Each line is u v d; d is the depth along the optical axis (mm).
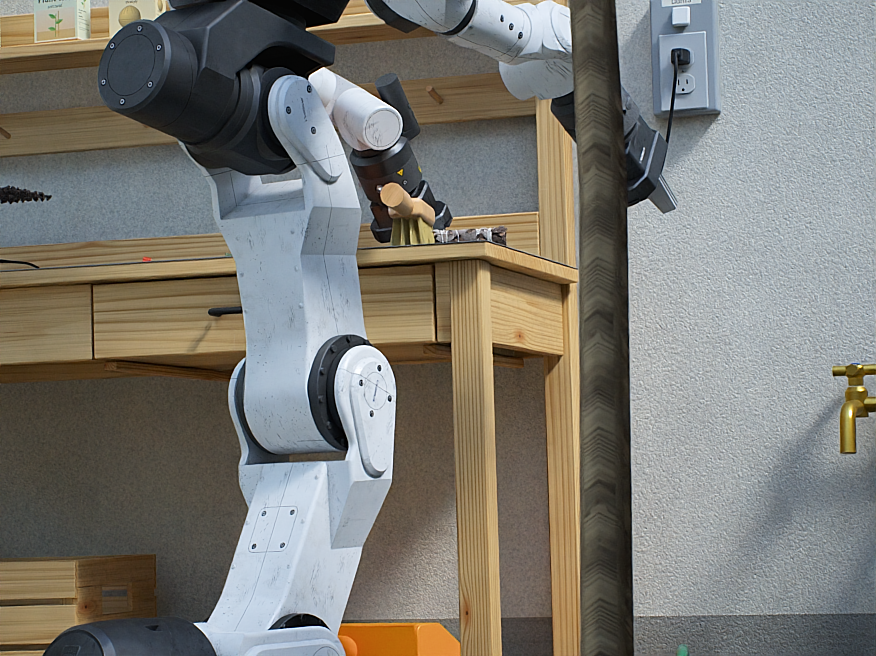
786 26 3677
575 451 3685
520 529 3757
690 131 3713
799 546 3625
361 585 3831
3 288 3497
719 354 3678
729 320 3677
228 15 2869
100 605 3623
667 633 3675
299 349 2976
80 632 2694
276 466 3024
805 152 3657
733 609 3649
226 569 3902
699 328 3690
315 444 2996
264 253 2997
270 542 2961
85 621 3571
